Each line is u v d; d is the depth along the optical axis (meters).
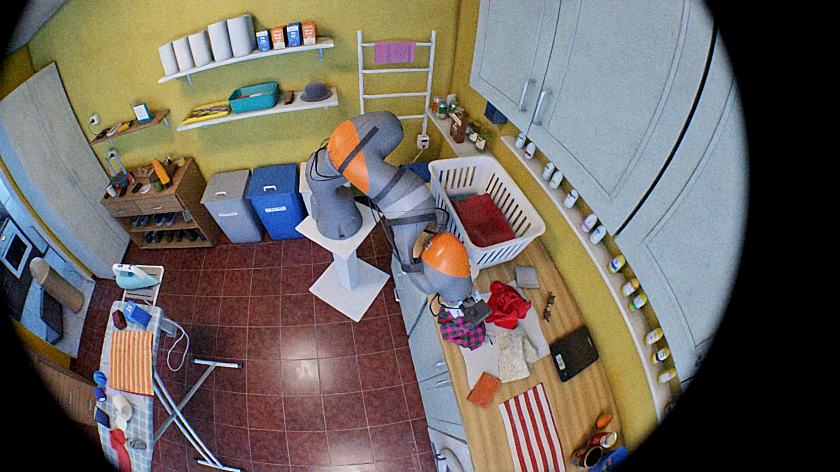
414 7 1.382
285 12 1.296
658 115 0.245
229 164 1.955
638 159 0.311
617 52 0.306
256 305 1.678
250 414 1.058
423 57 1.625
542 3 0.467
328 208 1.133
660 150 0.254
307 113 1.788
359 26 1.432
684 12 0.111
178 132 1.665
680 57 0.161
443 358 0.783
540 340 0.678
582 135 0.463
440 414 0.795
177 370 1.184
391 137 0.655
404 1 1.350
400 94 1.693
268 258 1.999
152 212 1.602
